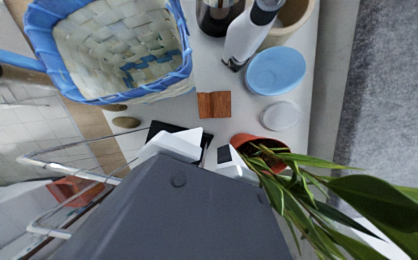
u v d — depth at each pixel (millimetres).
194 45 187
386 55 132
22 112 1024
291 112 202
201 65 196
